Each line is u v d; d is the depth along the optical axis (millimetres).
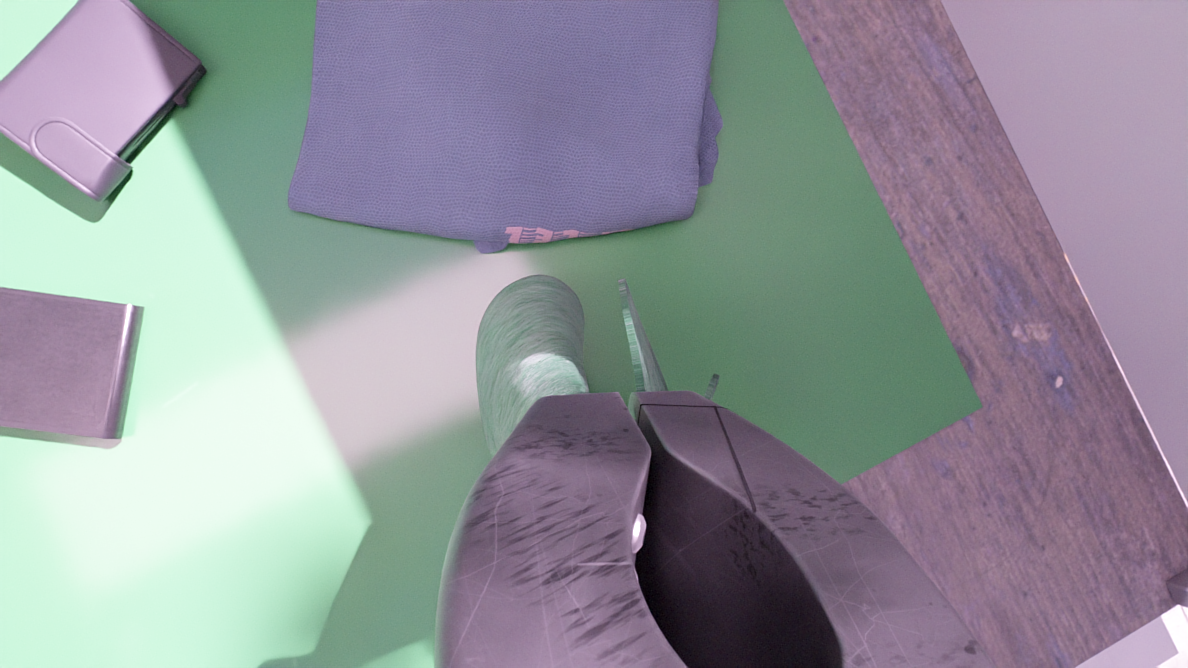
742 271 488
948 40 514
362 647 453
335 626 452
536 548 98
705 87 451
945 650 88
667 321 482
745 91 494
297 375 456
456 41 449
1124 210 455
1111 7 404
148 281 449
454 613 88
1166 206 428
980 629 498
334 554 454
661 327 481
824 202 496
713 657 125
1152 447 517
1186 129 397
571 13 463
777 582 104
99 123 428
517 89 441
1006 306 510
